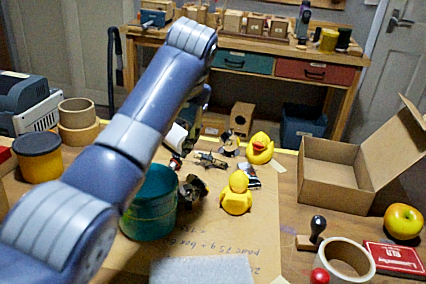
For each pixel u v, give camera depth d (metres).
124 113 0.398
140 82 0.428
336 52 1.868
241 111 2.221
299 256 0.612
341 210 0.725
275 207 0.721
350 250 0.592
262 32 1.899
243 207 0.681
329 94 2.466
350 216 0.719
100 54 2.737
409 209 0.652
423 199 2.223
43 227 0.296
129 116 0.394
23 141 0.703
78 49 2.740
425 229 0.706
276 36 1.898
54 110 0.907
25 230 0.294
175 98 0.427
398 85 2.448
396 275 0.588
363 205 0.707
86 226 0.302
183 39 0.464
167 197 0.569
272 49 1.835
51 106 0.891
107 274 0.543
